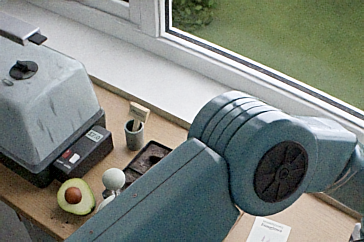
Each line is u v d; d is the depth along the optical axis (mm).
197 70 1223
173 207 385
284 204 429
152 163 1043
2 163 1065
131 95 1182
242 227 984
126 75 1219
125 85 1196
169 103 1160
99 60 1255
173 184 399
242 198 400
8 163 1037
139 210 398
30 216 996
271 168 396
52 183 1043
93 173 1060
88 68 1236
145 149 1043
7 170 1063
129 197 414
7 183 1042
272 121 382
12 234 1325
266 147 384
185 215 387
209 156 401
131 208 404
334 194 500
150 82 1204
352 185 494
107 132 1051
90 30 1336
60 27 1347
